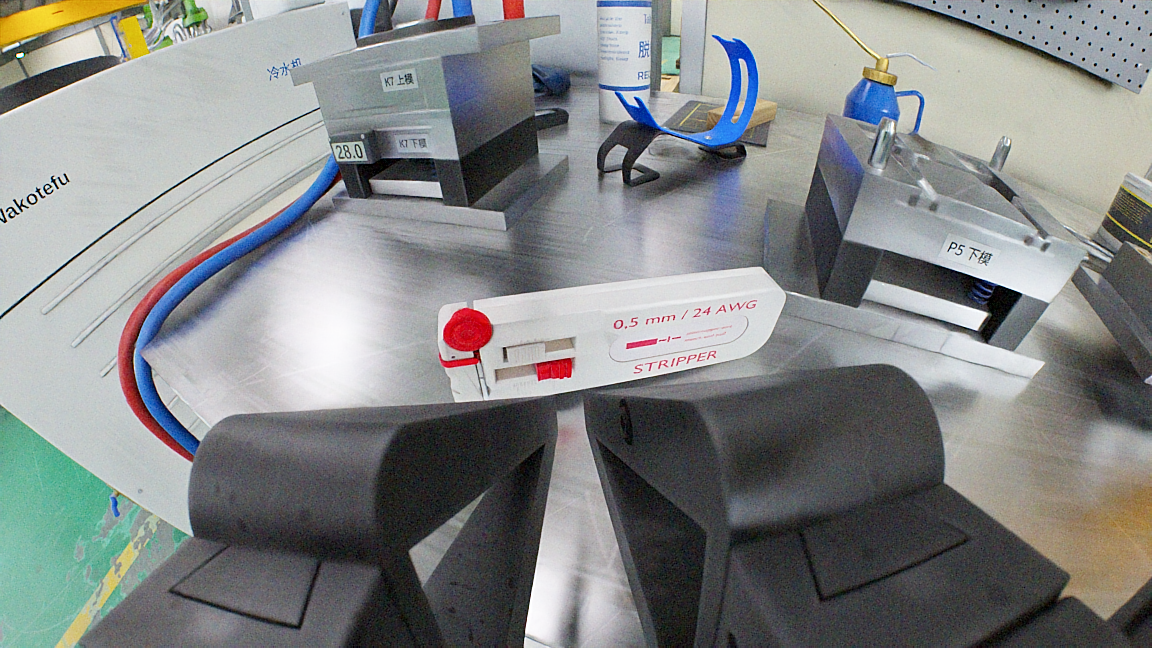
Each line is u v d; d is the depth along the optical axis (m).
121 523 0.752
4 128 0.179
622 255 0.263
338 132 0.272
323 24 0.585
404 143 0.265
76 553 0.636
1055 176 0.418
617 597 0.120
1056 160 0.402
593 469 0.157
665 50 7.452
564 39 0.636
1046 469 0.125
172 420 0.250
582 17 0.597
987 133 0.449
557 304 0.153
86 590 0.569
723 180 0.350
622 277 0.246
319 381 0.192
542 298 0.155
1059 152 0.392
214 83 0.438
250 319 0.234
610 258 0.261
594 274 0.249
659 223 0.292
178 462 0.503
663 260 0.257
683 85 0.630
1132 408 0.134
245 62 0.474
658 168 0.369
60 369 0.300
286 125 0.602
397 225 0.311
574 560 0.130
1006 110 0.409
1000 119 0.423
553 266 0.256
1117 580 0.076
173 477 0.492
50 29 4.398
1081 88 0.313
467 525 0.062
